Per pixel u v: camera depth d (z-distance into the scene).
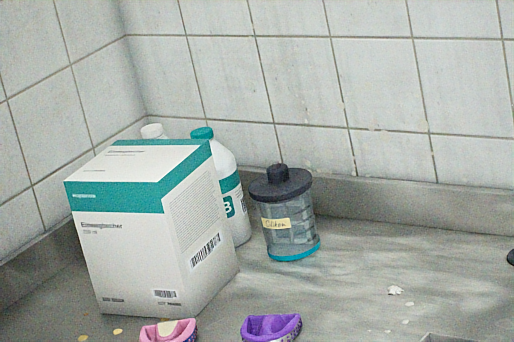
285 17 2.069
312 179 2.033
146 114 2.359
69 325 2.009
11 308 2.108
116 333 1.951
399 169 2.059
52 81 2.176
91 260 1.983
